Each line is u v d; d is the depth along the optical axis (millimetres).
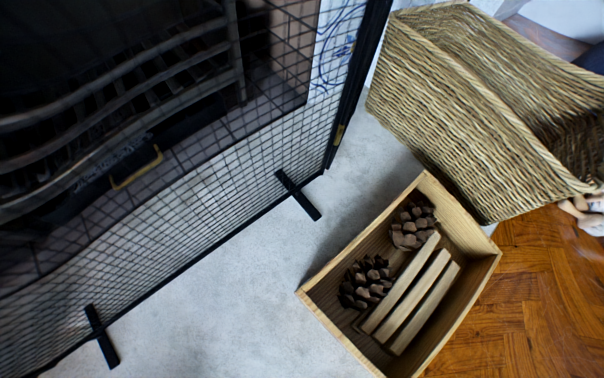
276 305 343
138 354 285
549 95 384
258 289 350
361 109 510
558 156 342
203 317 324
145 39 419
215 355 303
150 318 312
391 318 306
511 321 376
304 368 308
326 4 303
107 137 313
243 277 355
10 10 287
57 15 305
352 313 339
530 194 286
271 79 525
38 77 338
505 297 396
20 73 325
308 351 319
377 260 327
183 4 396
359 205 419
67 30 320
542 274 421
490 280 410
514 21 1000
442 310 326
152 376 275
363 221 408
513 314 382
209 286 344
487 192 360
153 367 281
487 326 371
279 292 351
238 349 311
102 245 345
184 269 320
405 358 289
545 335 368
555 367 347
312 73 433
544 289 407
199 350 303
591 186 218
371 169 451
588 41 958
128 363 277
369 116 504
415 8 341
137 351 287
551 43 935
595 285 421
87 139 309
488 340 360
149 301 322
